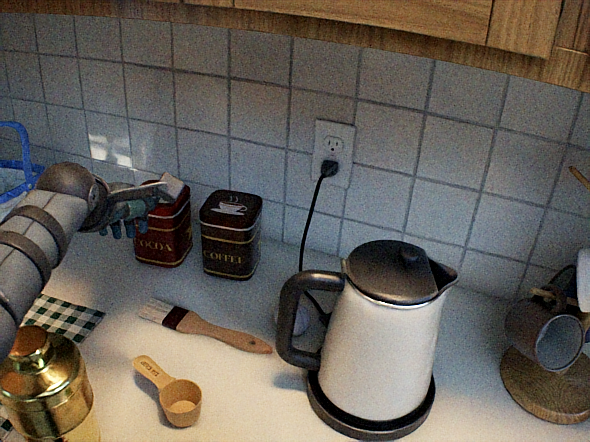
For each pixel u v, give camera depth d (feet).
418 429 2.198
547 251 2.711
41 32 3.161
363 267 1.965
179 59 2.921
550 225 2.632
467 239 2.856
